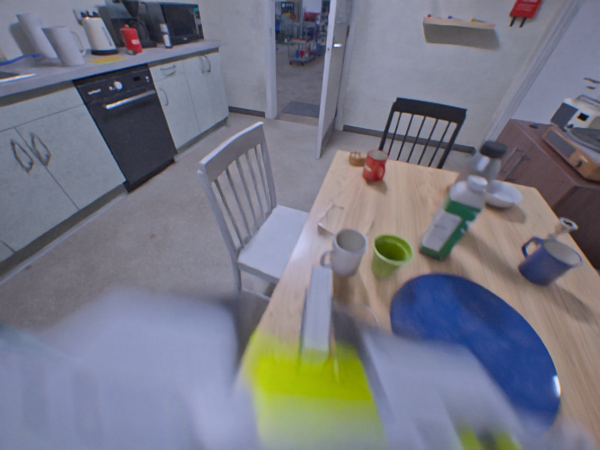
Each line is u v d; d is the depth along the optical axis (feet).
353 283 1.842
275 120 10.764
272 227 3.611
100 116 5.008
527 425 0.269
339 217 2.401
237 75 10.056
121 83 5.237
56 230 4.949
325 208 2.495
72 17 5.527
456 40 7.243
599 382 1.396
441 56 7.610
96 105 4.879
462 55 7.431
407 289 1.750
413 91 8.494
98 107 4.925
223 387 0.191
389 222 2.381
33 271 4.505
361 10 7.472
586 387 1.375
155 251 5.013
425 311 1.676
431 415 0.203
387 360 0.259
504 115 7.477
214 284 4.510
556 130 3.662
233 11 8.549
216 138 9.126
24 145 3.986
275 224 3.662
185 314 0.275
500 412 0.223
